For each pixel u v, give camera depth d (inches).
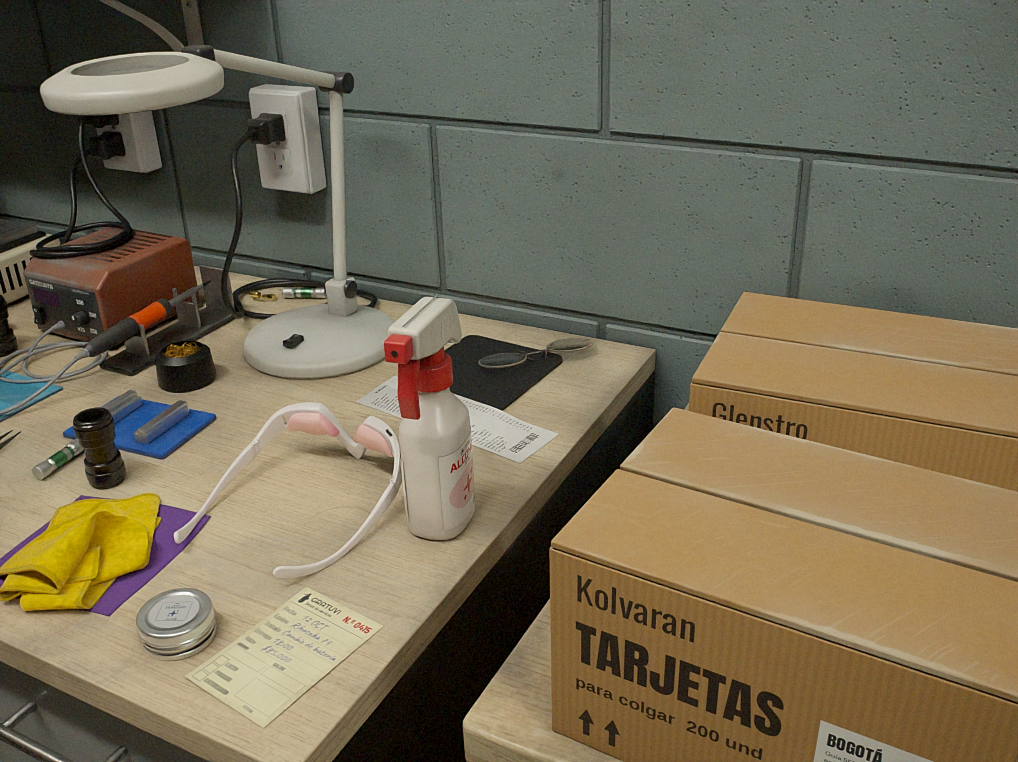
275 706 23.90
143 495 31.83
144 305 43.57
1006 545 16.67
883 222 34.66
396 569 28.57
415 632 26.23
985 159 32.23
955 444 20.65
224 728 23.35
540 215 41.07
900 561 16.40
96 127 47.33
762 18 33.65
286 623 26.60
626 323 41.55
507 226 42.05
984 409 20.82
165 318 44.81
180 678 24.88
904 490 18.25
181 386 38.77
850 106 33.53
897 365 22.77
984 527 17.14
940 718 14.49
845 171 34.53
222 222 49.85
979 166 32.49
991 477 20.62
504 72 39.05
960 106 31.91
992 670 14.10
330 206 46.12
